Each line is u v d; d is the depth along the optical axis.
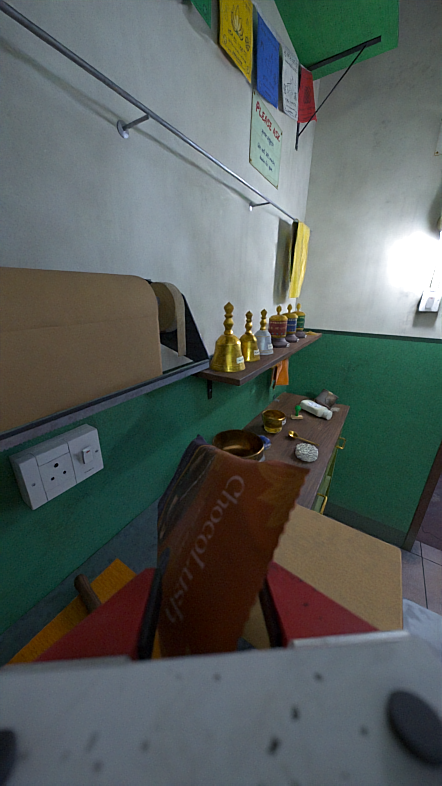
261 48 0.663
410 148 0.986
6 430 0.237
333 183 1.149
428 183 0.987
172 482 0.203
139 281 0.378
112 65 0.395
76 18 0.346
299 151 1.043
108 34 0.382
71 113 0.363
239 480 0.094
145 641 0.065
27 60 0.314
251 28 0.615
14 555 0.418
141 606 0.073
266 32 0.666
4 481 0.385
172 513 0.144
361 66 0.995
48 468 0.401
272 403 1.357
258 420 1.177
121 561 0.539
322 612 0.068
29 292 0.255
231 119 0.654
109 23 0.380
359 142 1.062
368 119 1.027
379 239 1.116
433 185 0.981
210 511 0.096
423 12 0.875
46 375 0.277
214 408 0.874
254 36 0.665
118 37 0.394
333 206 1.173
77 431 0.452
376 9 0.722
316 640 0.058
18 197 0.333
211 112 0.591
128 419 0.565
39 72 0.325
